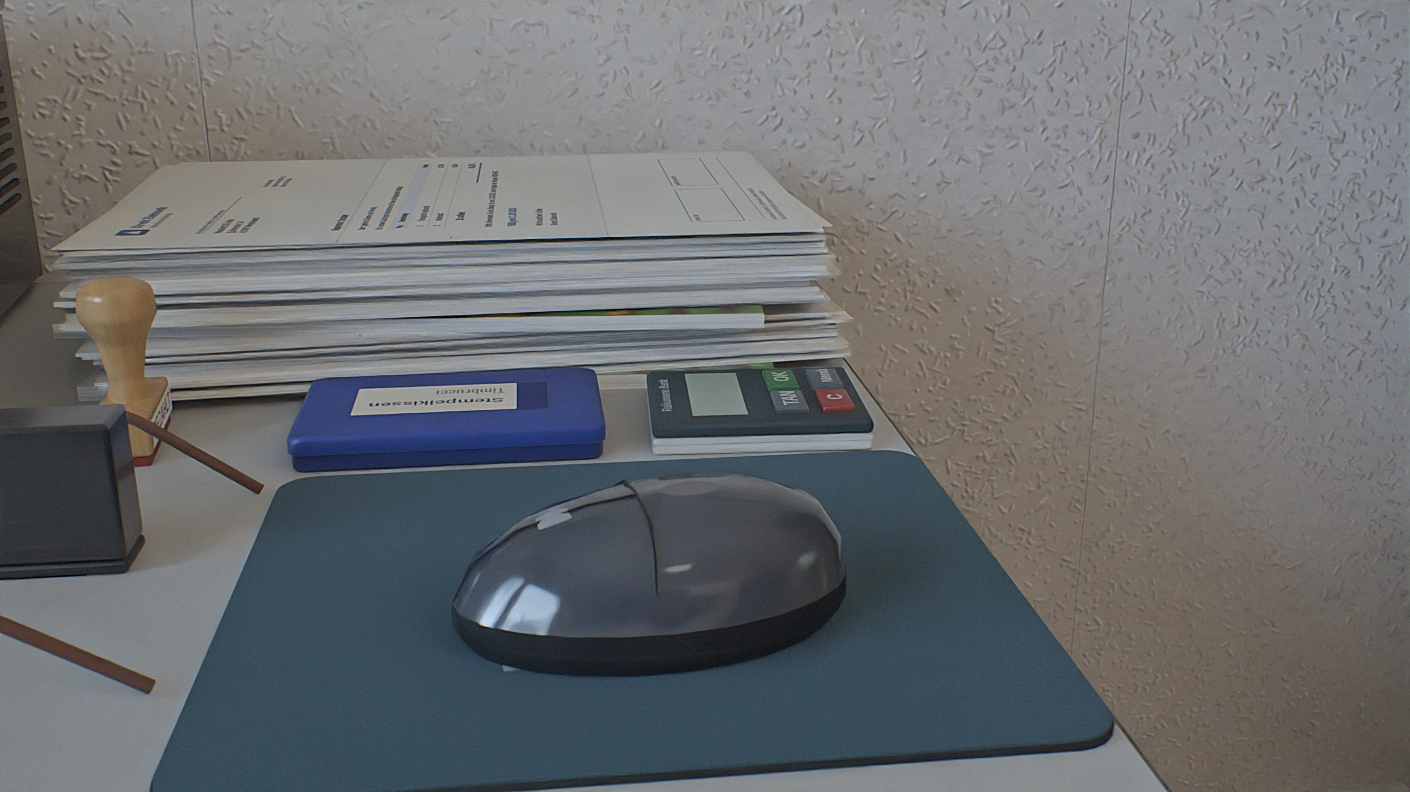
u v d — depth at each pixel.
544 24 0.782
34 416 0.402
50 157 0.772
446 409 0.506
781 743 0.320
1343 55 0.845
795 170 0.826
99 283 0.488
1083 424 0.902
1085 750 0.322
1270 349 0.902
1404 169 0.874
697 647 0.345
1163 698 0.978
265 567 0.408
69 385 0.579
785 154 0.822
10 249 0.678
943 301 0.864
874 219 0.841
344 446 0.482
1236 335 0.896
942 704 0.335
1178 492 0.927
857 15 0.802
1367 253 0.889
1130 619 0.954
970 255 0.856
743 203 0.618
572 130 0.802
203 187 0.656
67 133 0.769
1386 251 0.890
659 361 0.585
